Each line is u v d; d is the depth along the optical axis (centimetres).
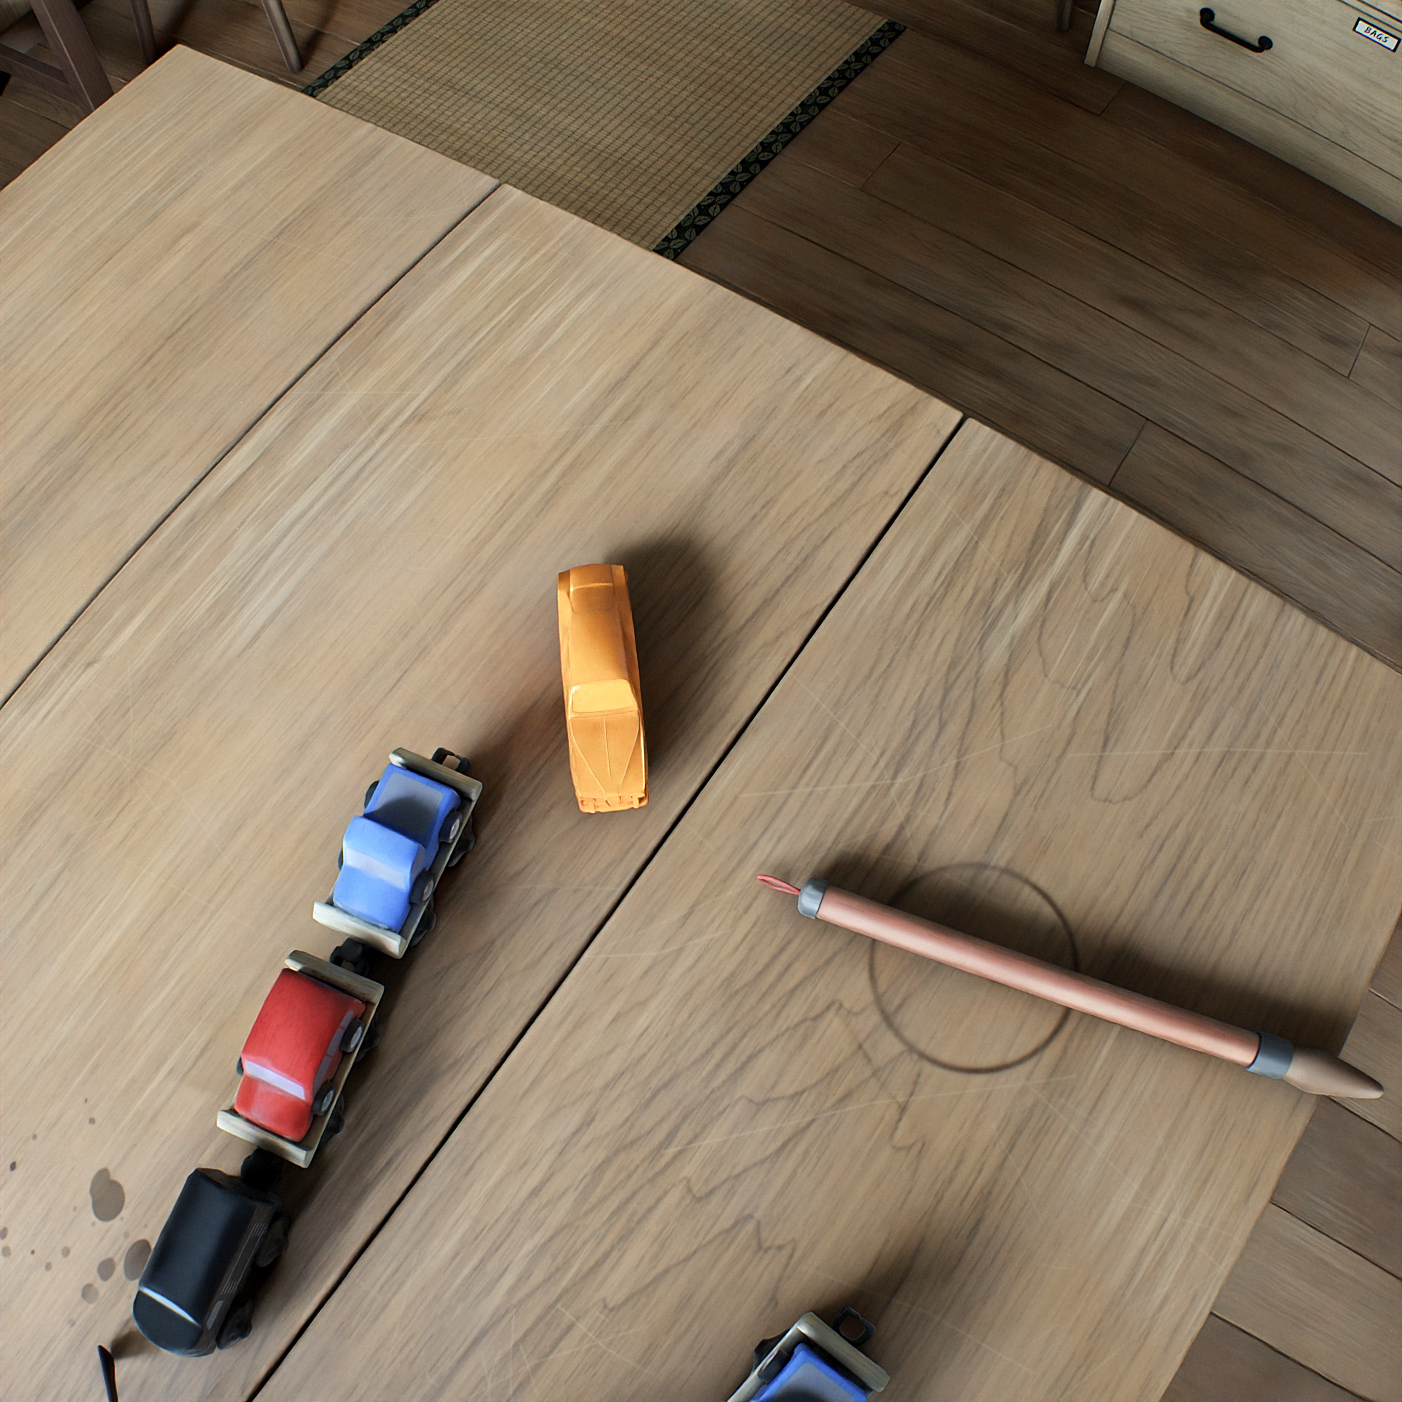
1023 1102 38.6
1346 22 132.6
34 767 43.3
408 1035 39.6
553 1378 35.1
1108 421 136.9
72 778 43.2
